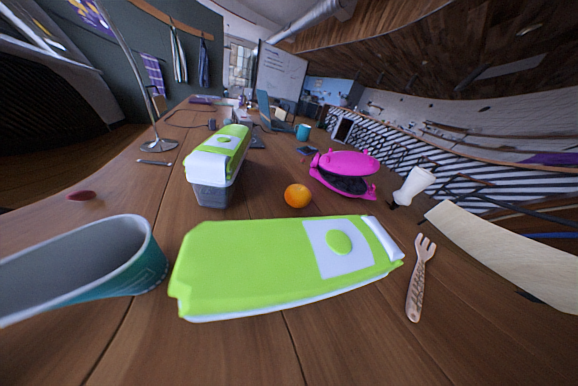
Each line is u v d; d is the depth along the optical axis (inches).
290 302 4.24
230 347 4.90
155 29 64.26
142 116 85.53
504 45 74.32
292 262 4.31
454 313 7.93
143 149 14.96
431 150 103.50
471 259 51.84
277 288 3.67
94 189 9.14
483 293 9.73
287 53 92.88
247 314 3.93
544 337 8.61
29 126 42.08
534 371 7.15
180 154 16.25
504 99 119.54
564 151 107.70
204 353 4.60
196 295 3.03
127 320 4.82
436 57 84.93
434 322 7.21
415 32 70.72
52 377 4.14
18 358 4.35
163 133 20.14
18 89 42.64
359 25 90.12
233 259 3.94
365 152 17.02
